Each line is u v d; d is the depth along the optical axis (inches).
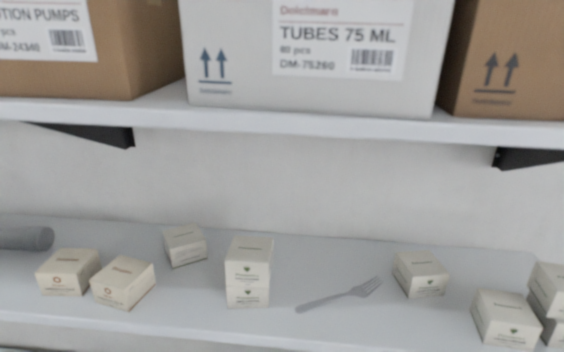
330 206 28.53
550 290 19.24
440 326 21.05
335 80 14.18
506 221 27.59
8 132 28.52
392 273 25.25
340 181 27.51
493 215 27.48
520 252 28.28
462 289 24.09
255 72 14.59
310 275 25.02
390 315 21.75
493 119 14.82
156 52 18.71
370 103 14.33
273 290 23.52
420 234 28.82
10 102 15.50
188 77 15.15
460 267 26.30
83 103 15.64
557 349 19.75
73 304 21.91
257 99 15.05
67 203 30.93
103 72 15.73
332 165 27.01
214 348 36.97
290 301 22.63
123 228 30.03
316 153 26.73
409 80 13.72
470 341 20.10
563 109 14.42
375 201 27.95
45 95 16.29
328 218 29.02
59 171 29.62
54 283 22.07
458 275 25.44
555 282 19.23
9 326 38.67
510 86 14.21
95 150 28.45
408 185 27.11
